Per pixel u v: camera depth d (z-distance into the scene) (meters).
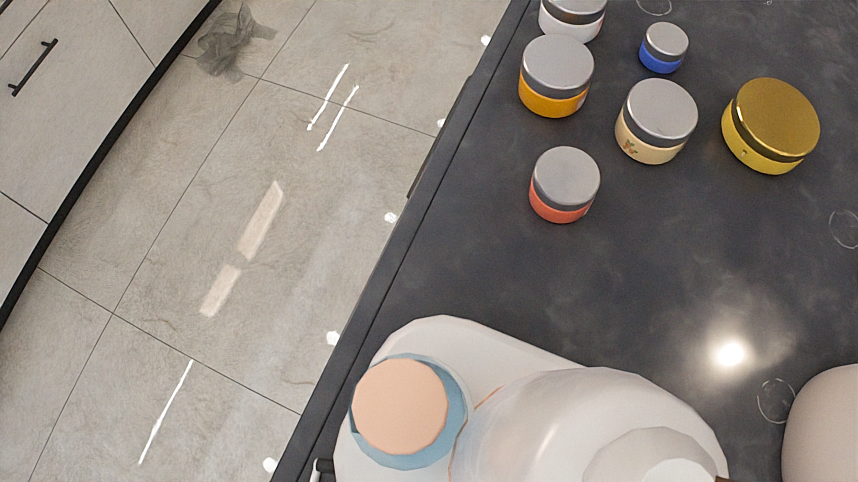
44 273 1.353
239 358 1.255
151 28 1.384
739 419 0.369
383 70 1.548
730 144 0.446
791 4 0.519
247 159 1.454
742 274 0.410
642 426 0.168
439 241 0.429
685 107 0.416
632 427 0.168
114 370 1.250
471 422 0.279
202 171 1.447
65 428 1.196
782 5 0.519
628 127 0.426
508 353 0.345
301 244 1.356
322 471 0.347
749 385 0.378
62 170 1.277
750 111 0.423
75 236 1.390
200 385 1.233
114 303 1.314
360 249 1.346
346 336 0.404
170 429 1.195
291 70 1.563
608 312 0.403
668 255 0.418
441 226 0.434
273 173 1.435
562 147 0.412
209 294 1.316
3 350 1.273
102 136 1.372
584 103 0.473
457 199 0.442
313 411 0.384
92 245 1.378
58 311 1.311
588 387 0.186
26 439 1.185
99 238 1.385
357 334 0.404
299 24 1.631
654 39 0.461
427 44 1.579
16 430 1.193
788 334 0.390
